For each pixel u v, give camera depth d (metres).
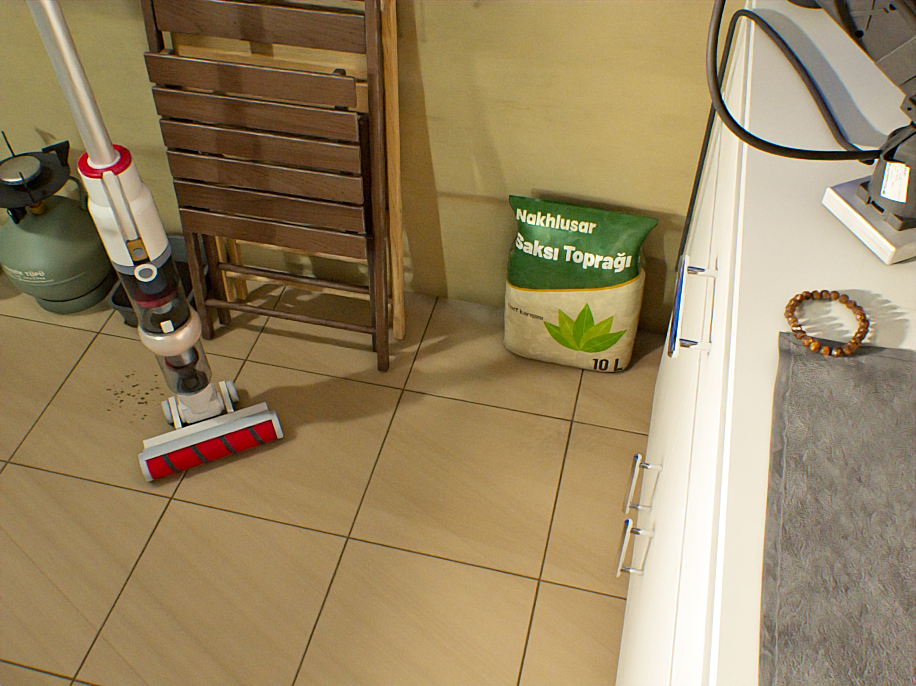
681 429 0.913
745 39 0.998
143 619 1.419
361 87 1.432
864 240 0.732
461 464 1.602
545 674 1.344
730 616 0.523
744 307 0.691
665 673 0.678
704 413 0.741
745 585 0.536
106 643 1.394
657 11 1.311
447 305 1.871
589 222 1.527
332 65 1.421
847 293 0.698
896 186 0.701
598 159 1.529
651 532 1.026
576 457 1.605
